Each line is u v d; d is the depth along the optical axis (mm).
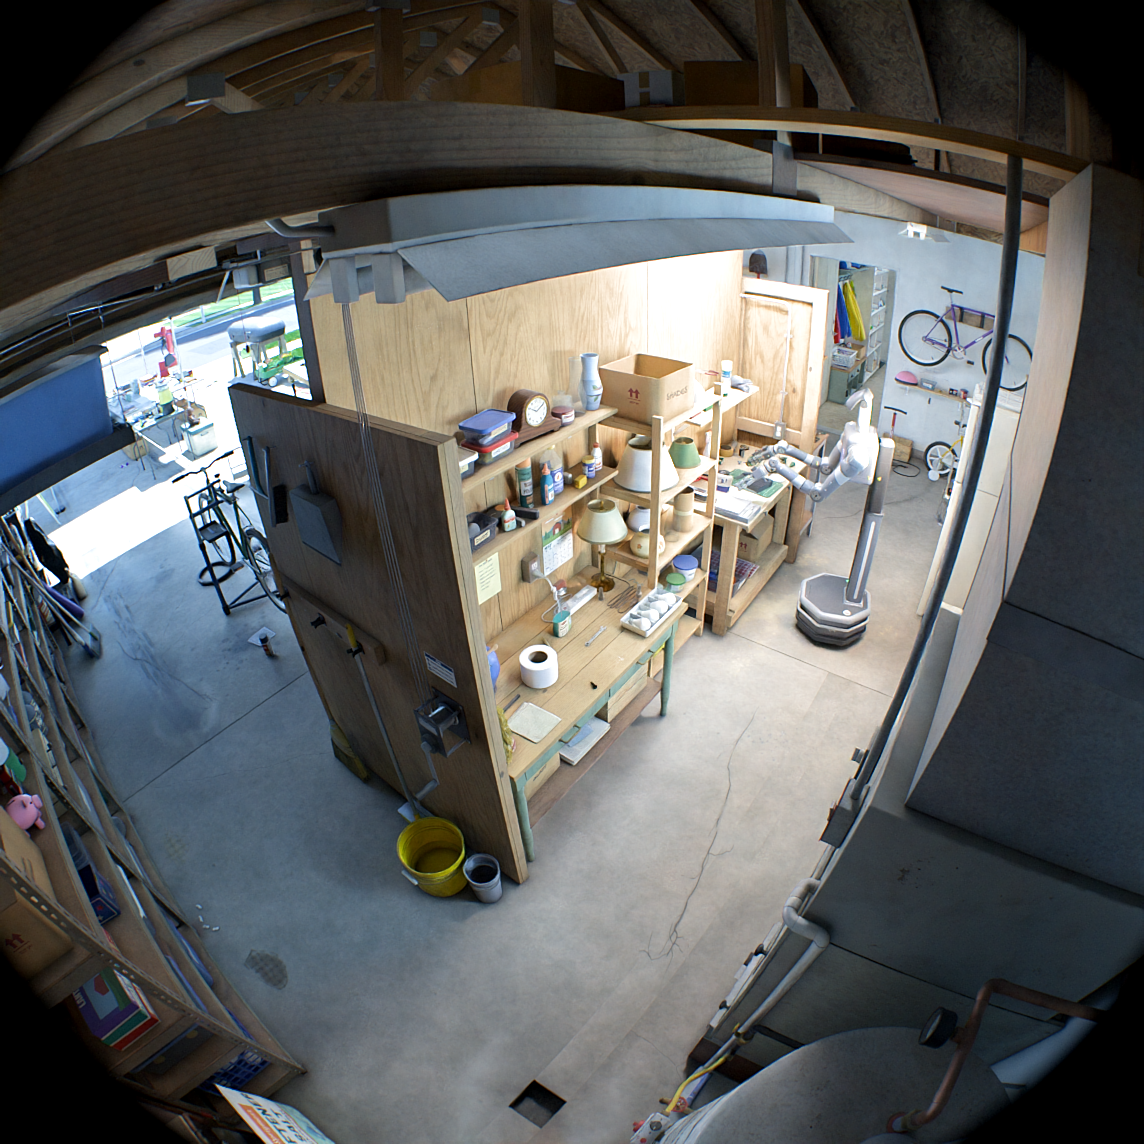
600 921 2350
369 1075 1689
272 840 2644
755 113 545
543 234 517
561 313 2458
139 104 1207
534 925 2340
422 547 1623
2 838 862
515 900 2447
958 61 2068
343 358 1725
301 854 2593
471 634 1700
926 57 2156
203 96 1379
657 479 2770
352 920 2316
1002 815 609
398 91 1454
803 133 1355
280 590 2412
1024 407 752
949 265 4935
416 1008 1979
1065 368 412
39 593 3388
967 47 1889
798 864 2504
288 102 3880
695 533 3306
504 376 2323
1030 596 496
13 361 3752
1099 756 489
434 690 1992
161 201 281
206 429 7040
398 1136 1468
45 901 777
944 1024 538
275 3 993
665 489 2942
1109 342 346
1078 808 526
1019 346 4830
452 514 1494
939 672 917
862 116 476
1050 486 441
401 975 2106
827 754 3038
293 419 1793
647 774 3031
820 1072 622
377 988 2042
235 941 2132
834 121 498
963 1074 546
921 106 2791
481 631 1732
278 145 329
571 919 2363
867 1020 964
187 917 2186
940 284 5103
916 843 693
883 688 3402
